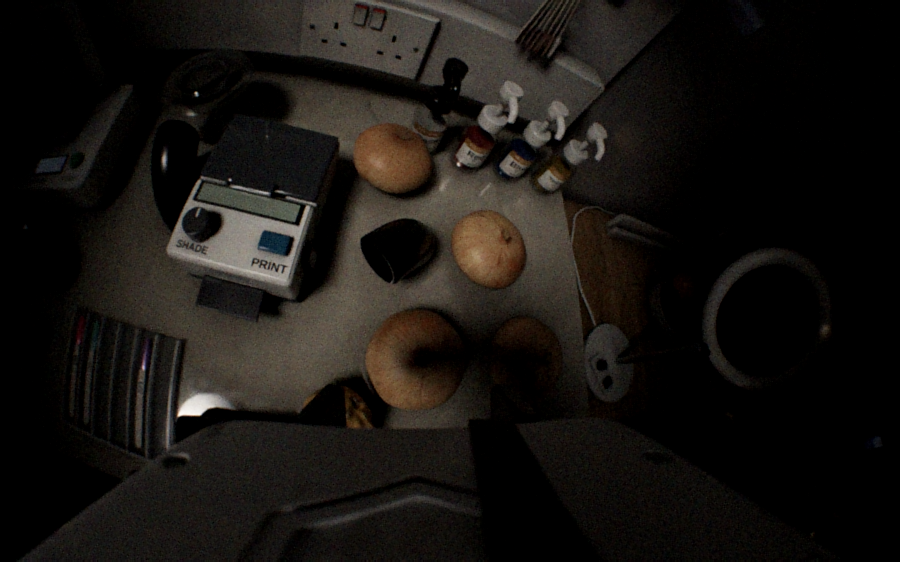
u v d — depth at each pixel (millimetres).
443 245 347
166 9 163
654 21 265
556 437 51
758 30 222
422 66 319
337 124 343
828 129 316
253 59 313
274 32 247
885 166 287
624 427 53
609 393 546
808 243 878
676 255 850
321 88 351
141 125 229
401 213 339
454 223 363
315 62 341
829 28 140
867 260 1080
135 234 205
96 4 100
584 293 624
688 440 1708
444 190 373
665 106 421
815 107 288
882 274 1404
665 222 818
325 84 356
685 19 261
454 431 55
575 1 226
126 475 132
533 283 382
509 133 465
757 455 2272
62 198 137
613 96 421
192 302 220
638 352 643
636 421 1507
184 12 179
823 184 491
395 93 398
